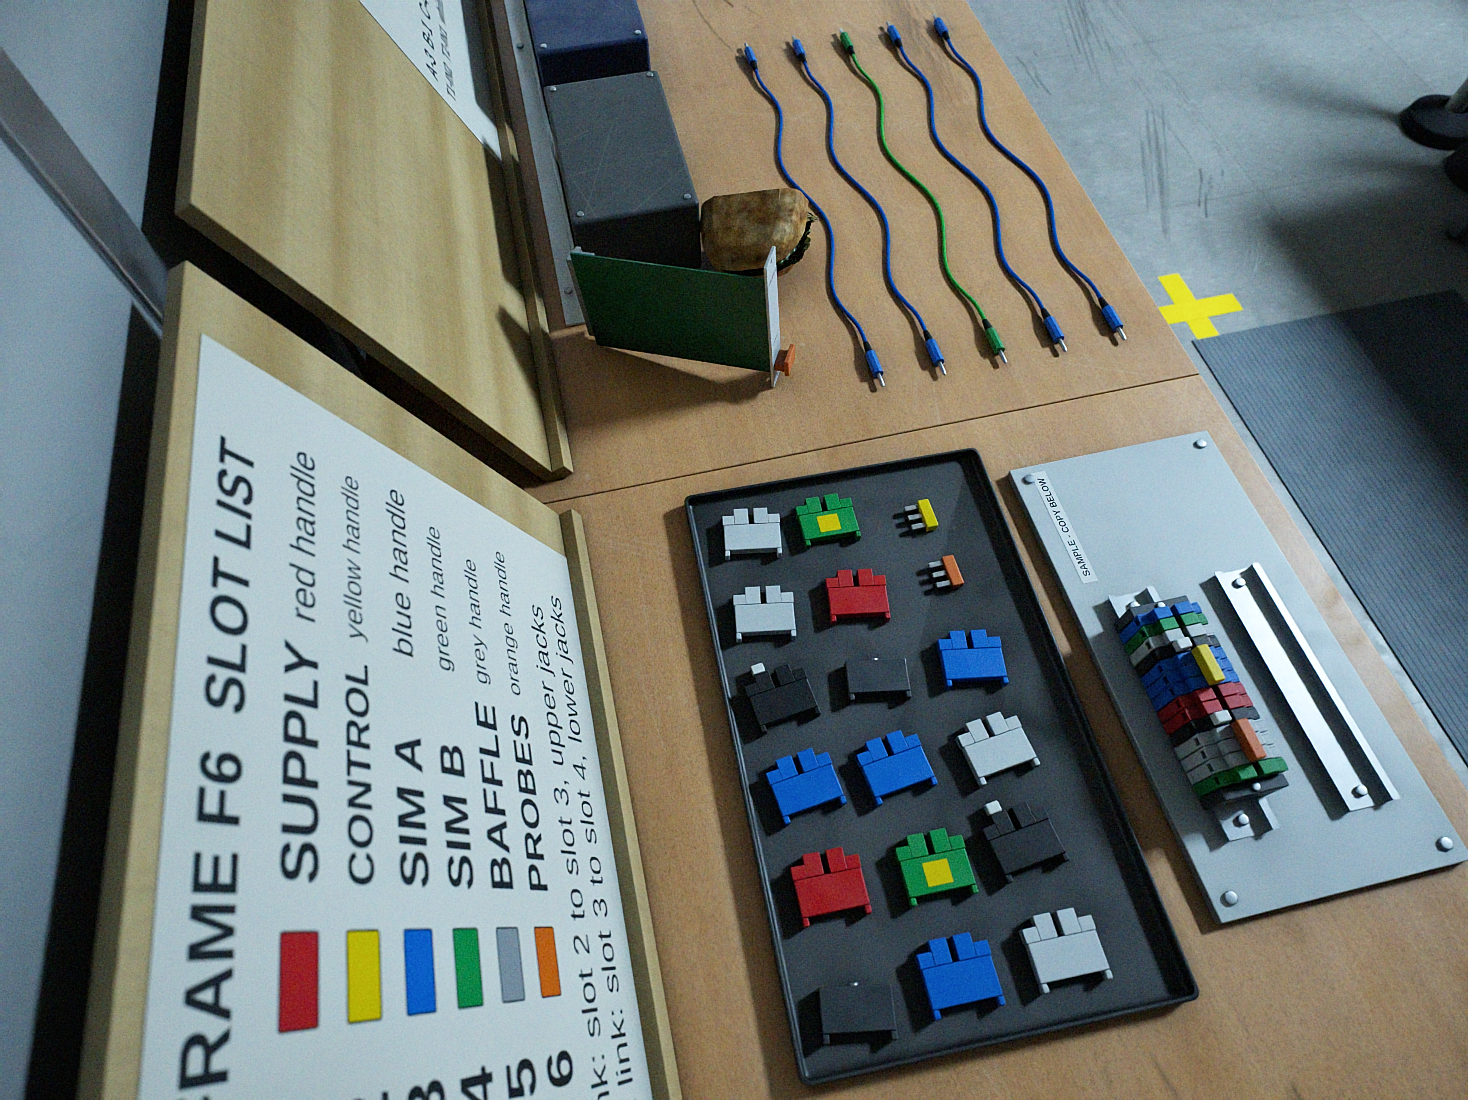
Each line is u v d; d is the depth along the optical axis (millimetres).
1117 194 2111
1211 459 700
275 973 315
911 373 756
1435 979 528
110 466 378
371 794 389
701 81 954
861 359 764
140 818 293
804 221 751
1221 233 2044
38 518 326
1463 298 1937
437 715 451
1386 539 1646
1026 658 625
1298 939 539
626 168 766
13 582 306
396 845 391
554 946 465
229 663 348
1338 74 2320
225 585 361
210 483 375
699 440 724
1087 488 688
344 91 629
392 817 395
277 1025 308
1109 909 545
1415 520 1664
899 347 770
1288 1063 508
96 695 338
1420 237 2029
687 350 746
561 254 825
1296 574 659
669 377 756
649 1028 506
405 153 681
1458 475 1712
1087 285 803
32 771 297
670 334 735
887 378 753
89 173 404
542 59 848
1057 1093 502
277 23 581
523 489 702
